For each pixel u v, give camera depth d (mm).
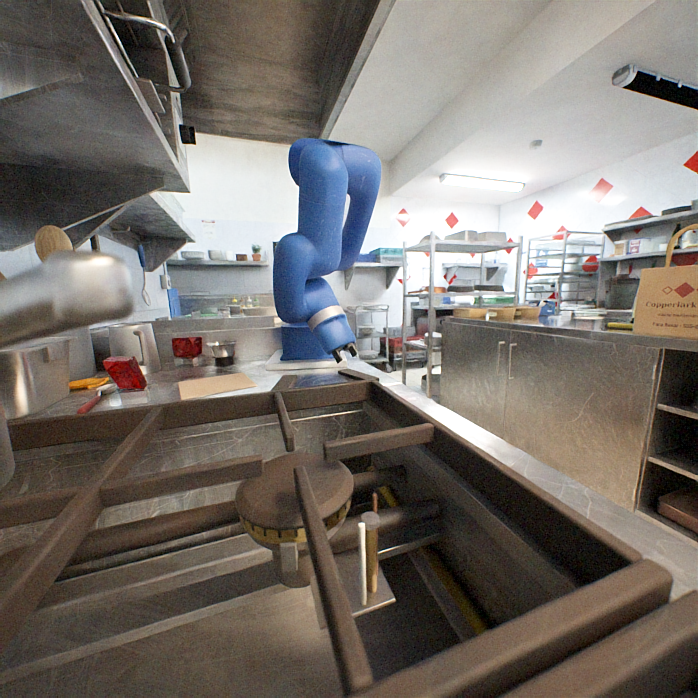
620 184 3329
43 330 100
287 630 365
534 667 119
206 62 1659
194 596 268
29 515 214
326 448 281
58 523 190
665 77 1999
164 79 644
